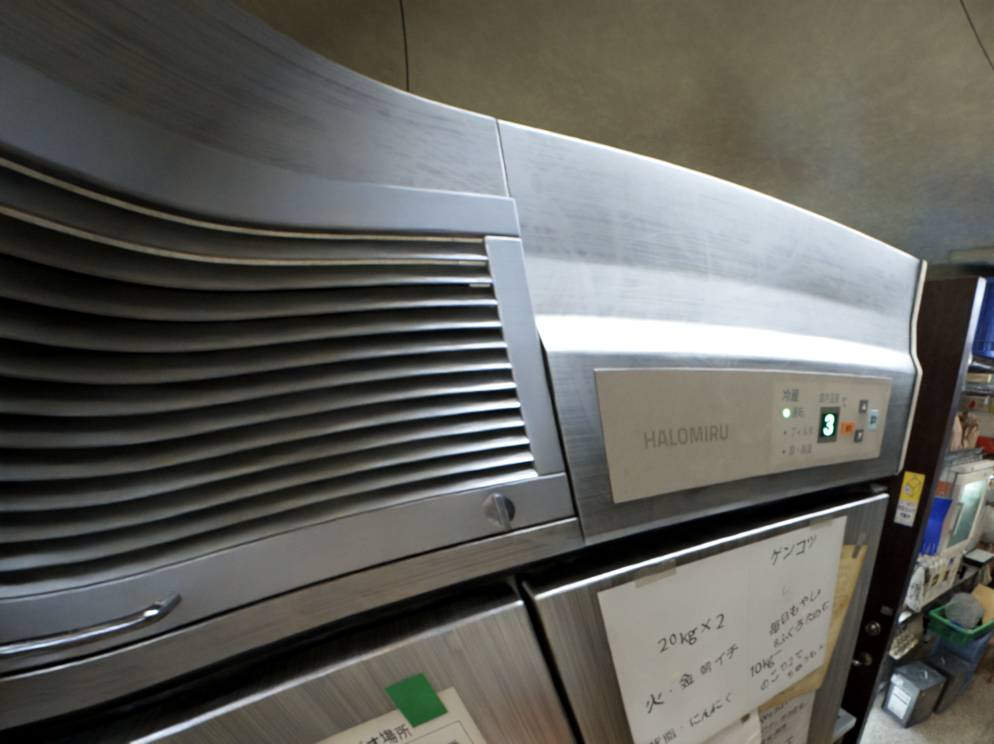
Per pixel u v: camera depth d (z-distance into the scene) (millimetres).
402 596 265
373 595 252
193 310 141
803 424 425
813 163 726
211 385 158
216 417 164
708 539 436
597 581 359
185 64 125
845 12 381
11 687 152
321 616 236
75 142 115
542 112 534
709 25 398
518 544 303
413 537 253
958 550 2280
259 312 155
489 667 329
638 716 472
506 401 253
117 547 157
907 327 488
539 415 268
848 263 382
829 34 407
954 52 422
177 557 174
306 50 135
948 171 706
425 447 237
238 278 146
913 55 430
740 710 606
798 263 348
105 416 142
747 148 676
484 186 192
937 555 2099
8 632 145
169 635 184
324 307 170
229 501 180
